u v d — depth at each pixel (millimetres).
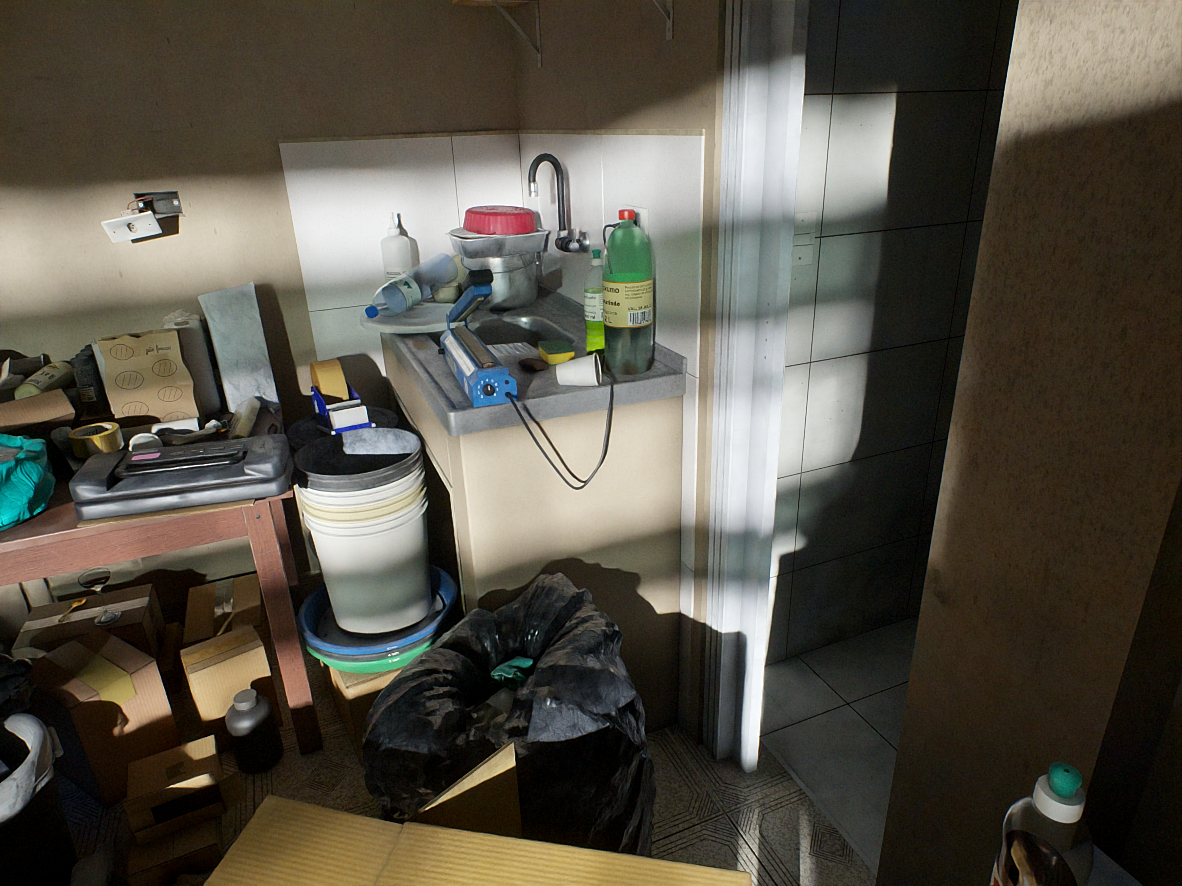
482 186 2336
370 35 2084
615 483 1650
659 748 1920
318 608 2008
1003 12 1734
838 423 1975
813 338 1846
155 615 2221
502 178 2351
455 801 1047
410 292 2099
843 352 1899
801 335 1828
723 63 1327
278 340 2265
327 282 2256
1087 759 892
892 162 1757
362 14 2060
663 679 1915
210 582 2438
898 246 1850
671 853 1645
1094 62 745
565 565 1673
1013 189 849
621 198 1751
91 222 1984
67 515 1565
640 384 1570
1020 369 881
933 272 1923
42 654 2013
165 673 2135
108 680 1760
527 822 1226
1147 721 899
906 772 1196
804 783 1807
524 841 948
